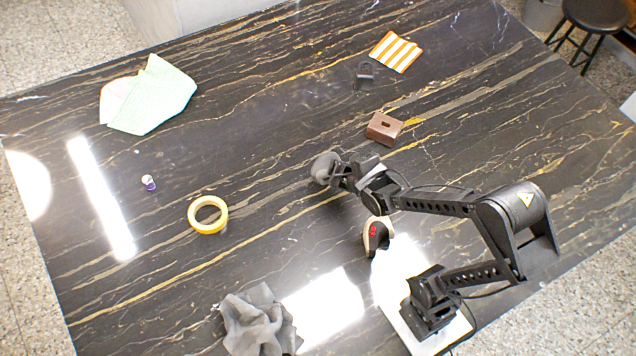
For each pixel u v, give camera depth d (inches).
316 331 46.48
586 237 53.60
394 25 69.45
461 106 62.33
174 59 63.45
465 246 52.11
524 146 59.60
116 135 56.72
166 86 59.45
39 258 79.11
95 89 60.04
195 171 54.86
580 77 66.29
